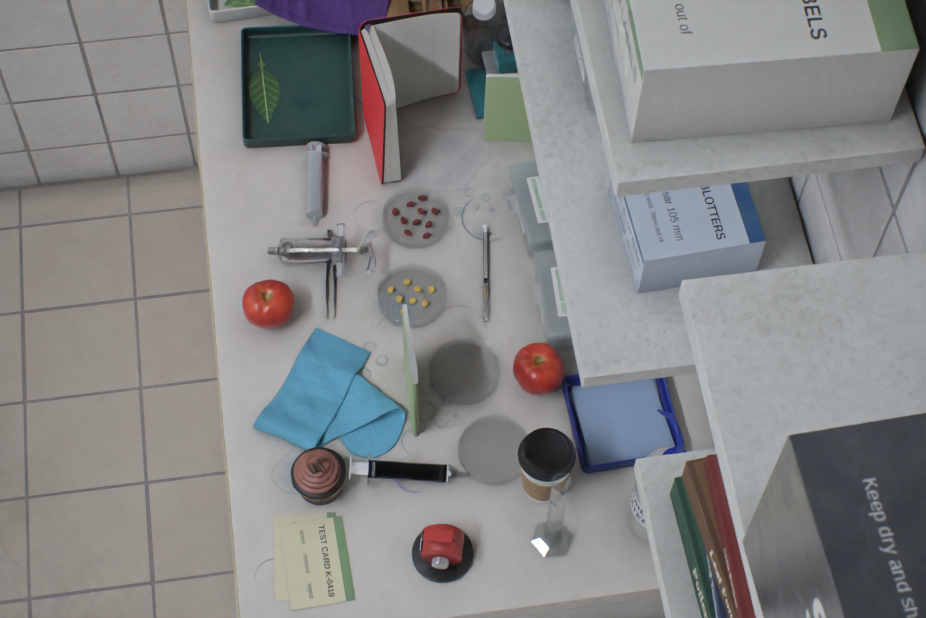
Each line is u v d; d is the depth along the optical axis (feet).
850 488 3.035
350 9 7.679
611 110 4.236
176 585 9.512
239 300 7.030
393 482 6.646
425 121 7.491
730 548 4.233
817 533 2.994
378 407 6.740
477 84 7.563
